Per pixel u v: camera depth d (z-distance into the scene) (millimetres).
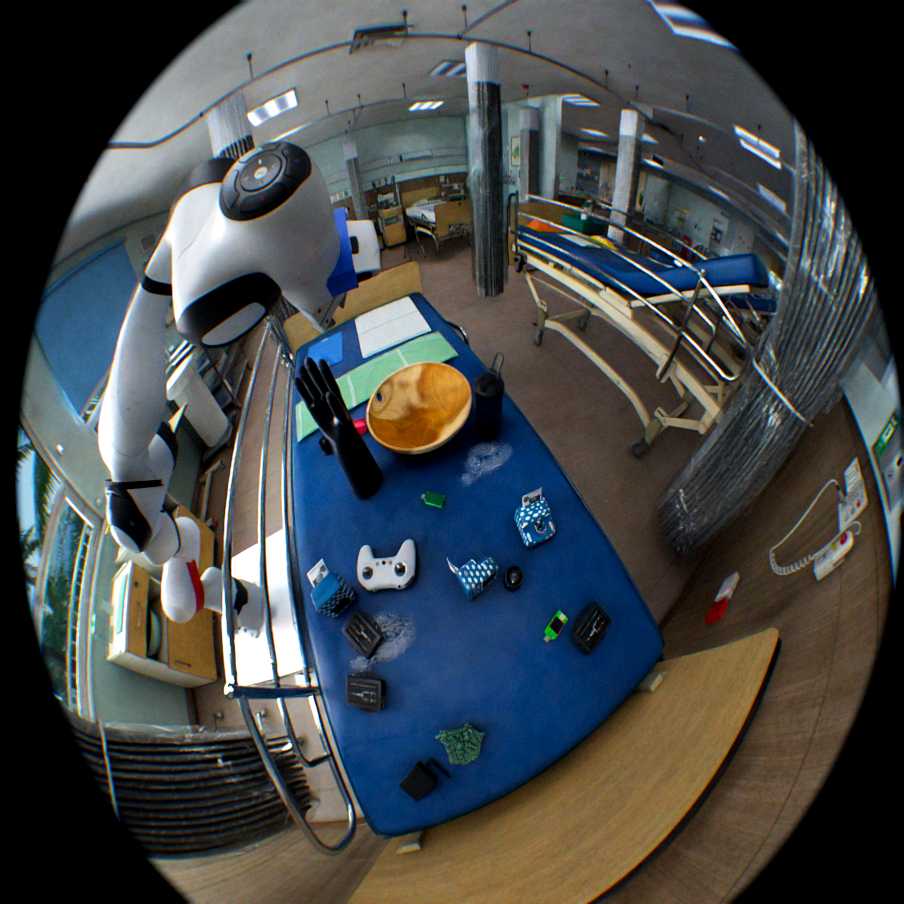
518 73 1245
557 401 1945
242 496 1735
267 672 554
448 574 640
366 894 144
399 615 595
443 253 4154
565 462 1660
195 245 84
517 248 1787
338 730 445
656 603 1135
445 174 4325
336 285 230
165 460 246
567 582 598
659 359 1229
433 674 524
